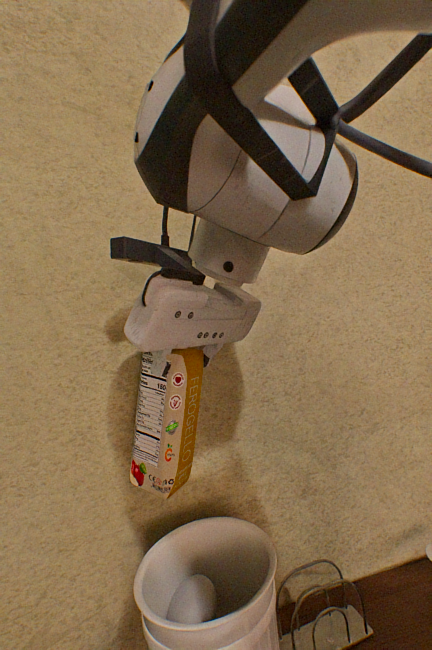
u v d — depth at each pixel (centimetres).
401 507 70.1
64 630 53.9
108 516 55.6
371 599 61.7
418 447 71.5
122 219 57.0
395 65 21.9
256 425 62.5
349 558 66.7
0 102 53.0
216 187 23.5
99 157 56.3
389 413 70.0
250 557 49.0
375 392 69.3
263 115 22.8
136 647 56.5
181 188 23.5
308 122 25.4
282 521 63.4
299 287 65.4
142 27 58.7
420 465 71.5
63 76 55.3
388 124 71.1
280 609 61.4
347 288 68.1
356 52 69.3
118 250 41.5
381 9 11.7
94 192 56.0
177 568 49.3
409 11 11.5
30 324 53.2
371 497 68.4
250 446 62.1
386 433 69.7
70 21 55.8
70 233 54.9
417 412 71.7
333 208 25.8
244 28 14.0
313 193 23.2
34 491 53.0
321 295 66.6
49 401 53.6
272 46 14.2
